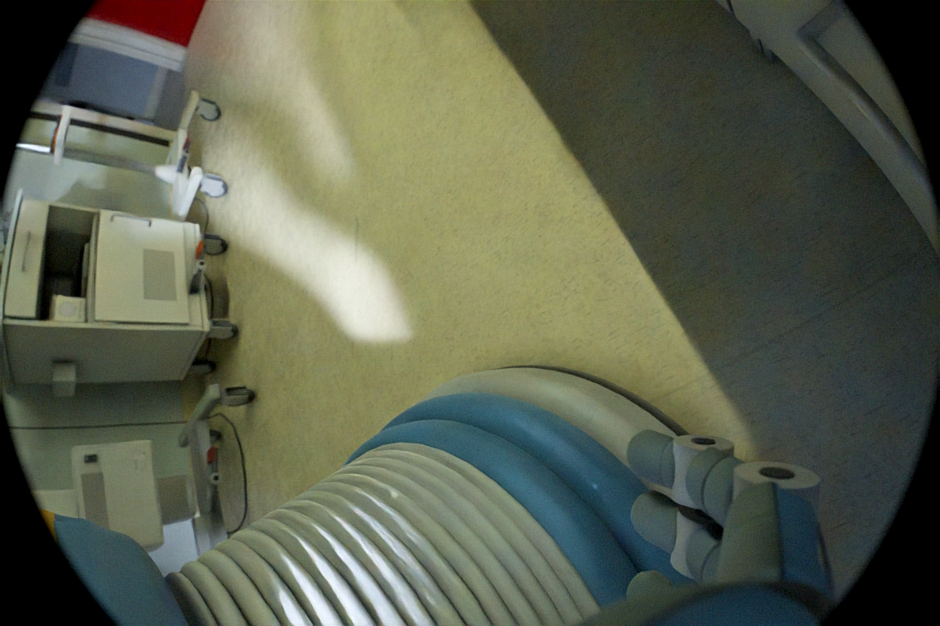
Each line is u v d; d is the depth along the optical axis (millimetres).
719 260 463
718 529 157
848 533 350
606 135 566
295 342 1146
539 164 638
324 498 360
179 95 2702
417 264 817
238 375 1438
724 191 462
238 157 1605
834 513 363
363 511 326
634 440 188
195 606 237
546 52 640
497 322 674
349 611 246
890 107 203
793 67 324
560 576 301
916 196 242
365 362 914
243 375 1404
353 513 328
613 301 546
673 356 491
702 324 471
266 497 1238
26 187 1529
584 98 591
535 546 308
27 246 980
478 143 727
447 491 347
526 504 338
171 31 2593
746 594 56
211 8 2364
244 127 1590
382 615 248
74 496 999
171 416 1569
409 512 328
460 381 561
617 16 560
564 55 618
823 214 393
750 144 444
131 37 2430
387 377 858
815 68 281
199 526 1155
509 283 662
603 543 313
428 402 511
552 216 617
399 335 840
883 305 352
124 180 1932
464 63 764
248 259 1434
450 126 778
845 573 343
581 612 286
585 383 494
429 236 798
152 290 1237
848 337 372
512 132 677
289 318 1180
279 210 1279
